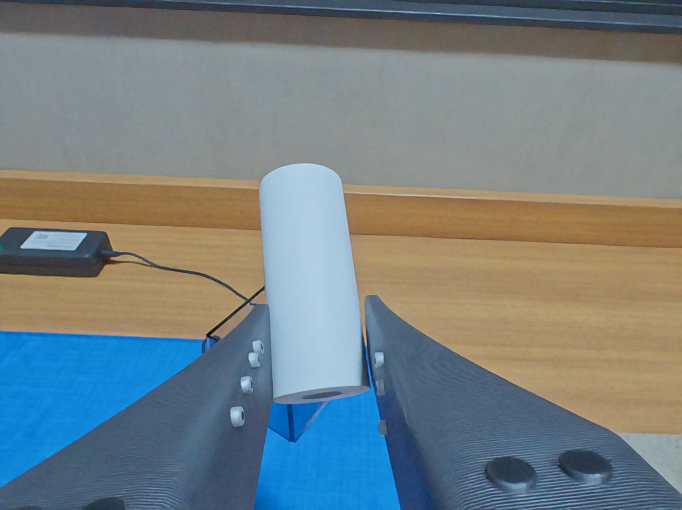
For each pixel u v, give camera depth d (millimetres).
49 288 487
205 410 61
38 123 516
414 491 55
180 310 471
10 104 503
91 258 488
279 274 112
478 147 525
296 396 106
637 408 404
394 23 446
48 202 558
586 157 530
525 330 469
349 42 457
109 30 454
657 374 433
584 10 463
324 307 107
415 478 54
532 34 449
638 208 548
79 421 373
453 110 499
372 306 104
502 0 458
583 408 402
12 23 451
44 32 456
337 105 498
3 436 361
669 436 384
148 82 486
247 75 479
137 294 485
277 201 119
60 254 484
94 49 466
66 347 428
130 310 468
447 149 527
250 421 77
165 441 53
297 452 361
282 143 527
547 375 428
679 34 436
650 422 394
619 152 526
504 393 59
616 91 483
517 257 558
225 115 507
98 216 569
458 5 456
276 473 348
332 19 444
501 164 538
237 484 64
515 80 477
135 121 513
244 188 541
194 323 458
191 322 459
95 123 515
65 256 483
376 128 513
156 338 440
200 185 540
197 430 56
